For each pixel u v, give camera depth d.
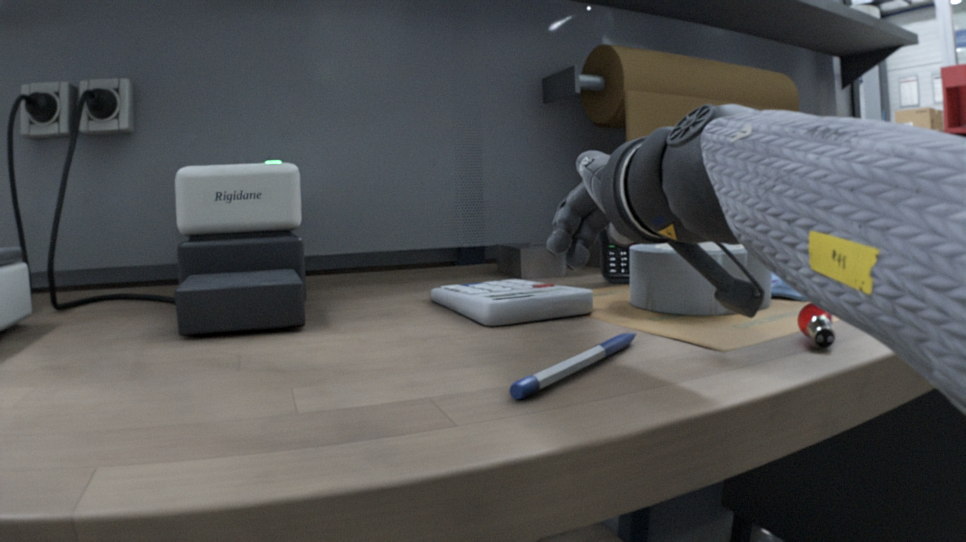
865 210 0.134
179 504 0.169
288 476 0.195
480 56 0.856
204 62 0.725
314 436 0.233
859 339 0.340
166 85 0.698
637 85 0.792
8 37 0.610
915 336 0.116
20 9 0.622
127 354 0.363
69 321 0.478
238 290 0.419
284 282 0.433
